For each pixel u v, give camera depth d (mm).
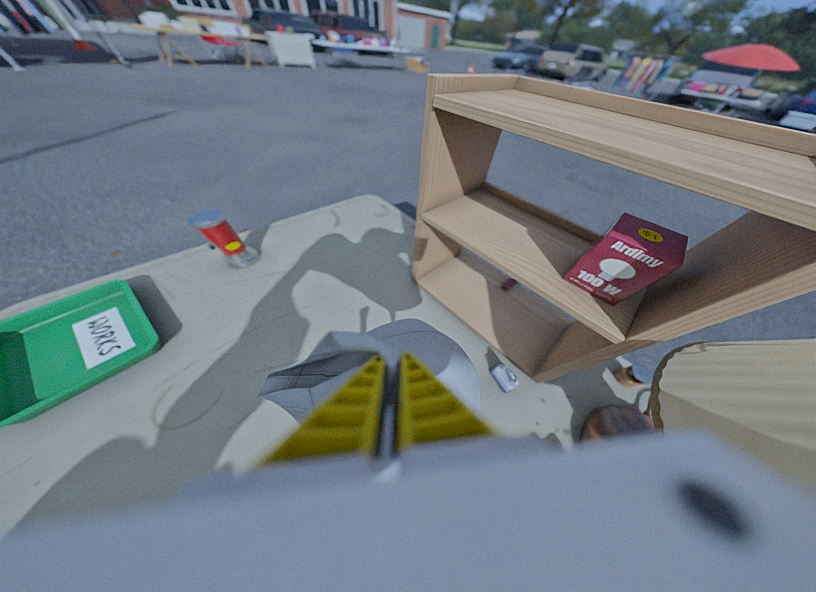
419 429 56
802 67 41627
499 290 584
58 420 340
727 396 194
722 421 186
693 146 196
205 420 356
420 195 378
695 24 21380
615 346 271
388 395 84
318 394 142
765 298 163
